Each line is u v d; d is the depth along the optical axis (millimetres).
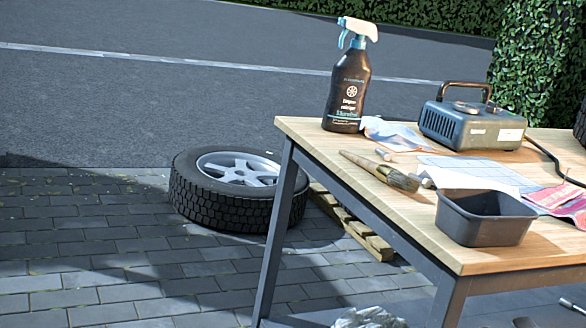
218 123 3873
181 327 1814
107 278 1989
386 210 1032
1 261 1976
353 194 1196
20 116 3327
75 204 2449
